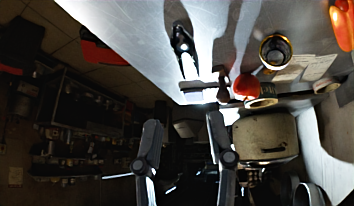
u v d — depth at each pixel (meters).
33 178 1.515
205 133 3.315
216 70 0.314
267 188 1.470
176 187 6.514
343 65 0.269
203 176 8.540
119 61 0.945
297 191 0.620
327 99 0.456
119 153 3.499
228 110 0.600
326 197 0.405
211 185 7.717
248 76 0.321
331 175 0.401
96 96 2.415
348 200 0.223
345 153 0.335
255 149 0.548
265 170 0.613
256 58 0.286
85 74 2.104
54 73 2.010
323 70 0.301
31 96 1.415
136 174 0.086
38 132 1.597
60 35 1.265
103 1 0.163
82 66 1.881
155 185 4.836
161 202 5.007
